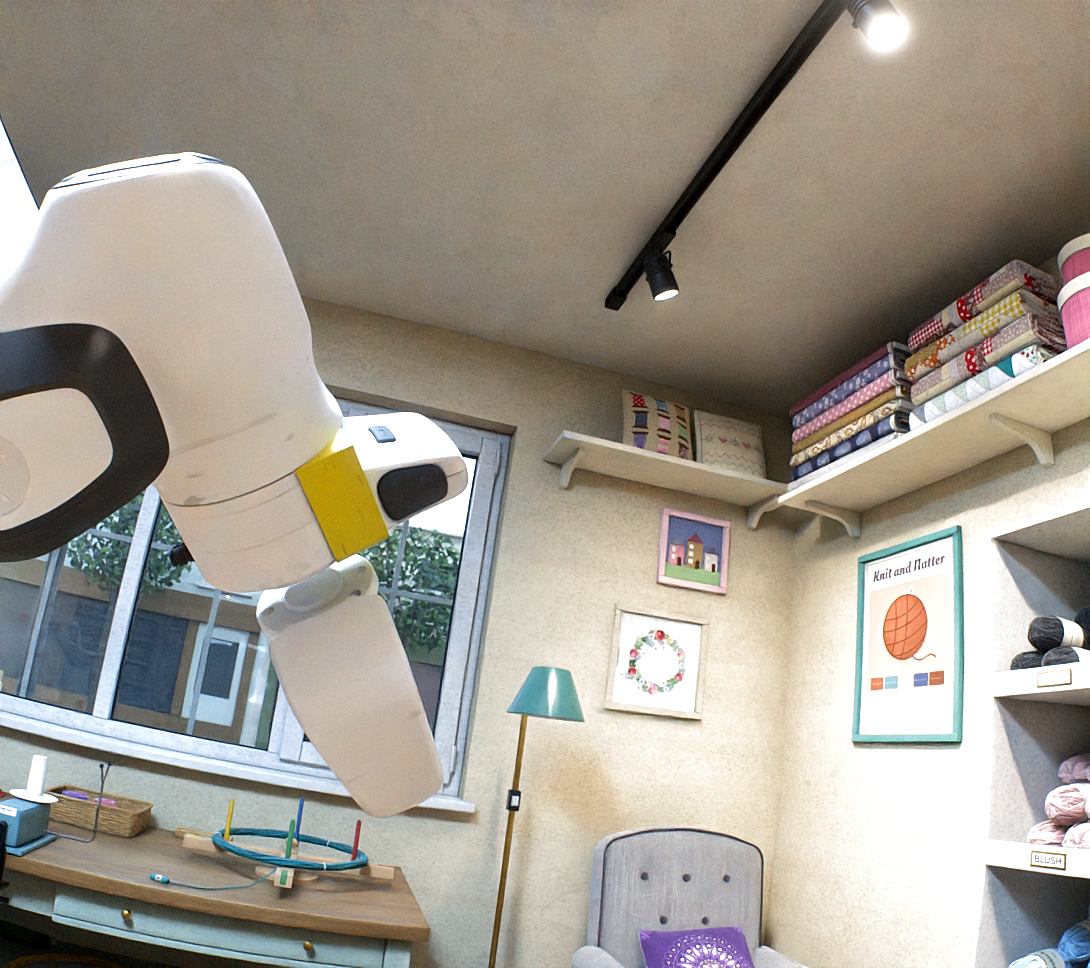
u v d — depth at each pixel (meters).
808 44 1.279
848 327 2.209
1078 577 1.430
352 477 0.302
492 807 2.194
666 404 2.590
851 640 2.285
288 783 2.002
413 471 0.323
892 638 2.087
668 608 2.522
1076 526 1.245
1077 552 1.383
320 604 0.349
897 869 1.828
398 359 2.487
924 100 1.348
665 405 2.578
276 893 1.505
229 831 1.681
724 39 1.313
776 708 2.538
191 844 1.631
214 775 1.998
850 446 2.092
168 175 0.230
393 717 0.294
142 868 1.442
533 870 2.174
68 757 1.888
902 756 1.935
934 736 1.812
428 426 0.359
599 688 2.384
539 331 2.507
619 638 2.439
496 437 2.608
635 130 1.591
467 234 2.043
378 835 2.081
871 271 1.930
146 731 2.047
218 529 0.289
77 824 1.660
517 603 2.384
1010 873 1.195
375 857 2.062
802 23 1.240
